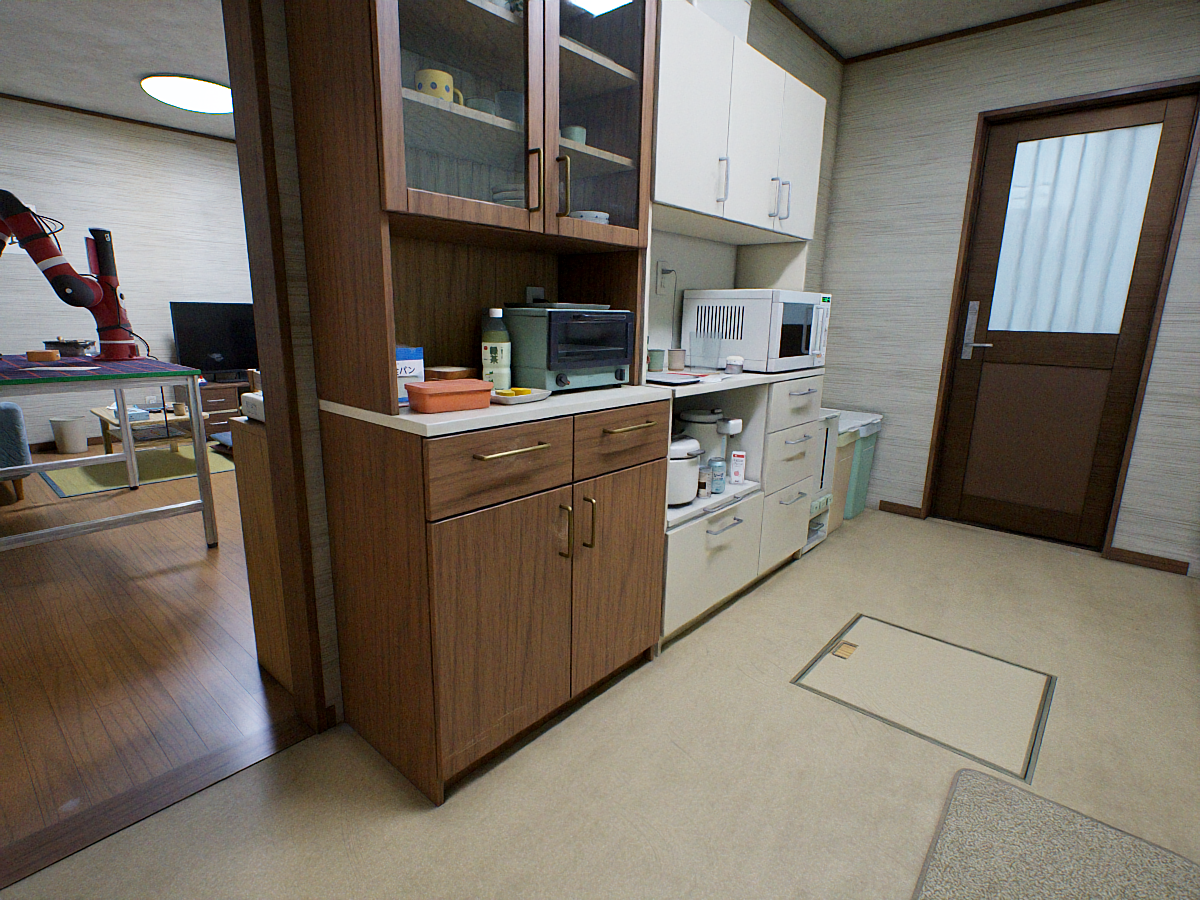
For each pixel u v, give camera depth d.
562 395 1.550
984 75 2.843
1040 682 1.843
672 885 1.165
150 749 1.493
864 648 2.013
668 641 2.032
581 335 1.811
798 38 2.831
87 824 1.272
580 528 1.516
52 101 4.154
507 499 1.315
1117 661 1.966
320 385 1.394
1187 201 2.471
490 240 1.534
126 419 3.483
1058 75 2.672
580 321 1.533
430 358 1.617
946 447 3.286
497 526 1.306
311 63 1.200
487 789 1.390
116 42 3.191
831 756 1.516
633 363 1.771
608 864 1.207
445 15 1.259
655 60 1.615
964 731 1.617
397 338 1.536
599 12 1.661
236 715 1.623
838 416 2.826
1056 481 2.997
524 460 1.334
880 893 1.158
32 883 1.144
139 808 1.315
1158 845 1.267
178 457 4.316
